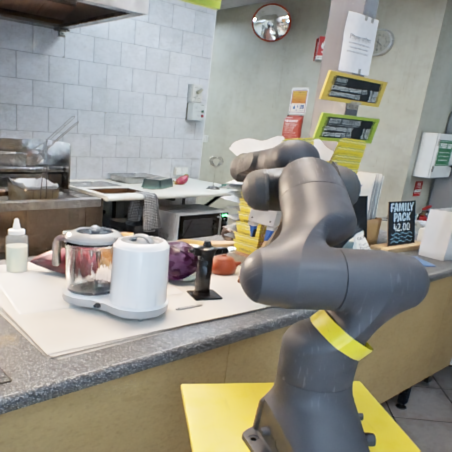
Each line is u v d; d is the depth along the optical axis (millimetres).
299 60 4660
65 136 3445
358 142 1968
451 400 2335
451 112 4163
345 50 2175
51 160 3334
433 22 3737
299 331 714
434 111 4016
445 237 2016
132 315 1160
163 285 1184
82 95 3434
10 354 986
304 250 666
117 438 1066
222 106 5477
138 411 1082
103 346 1048
